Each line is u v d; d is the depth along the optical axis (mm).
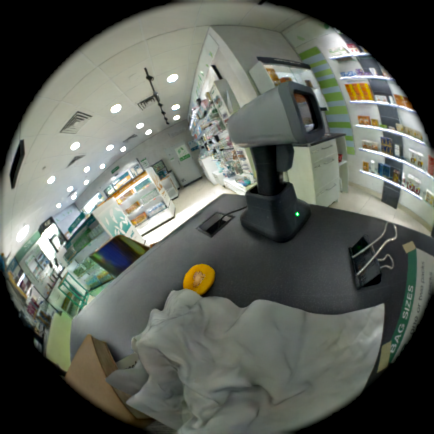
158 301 172
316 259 131
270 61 642
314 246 146
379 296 53
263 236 202
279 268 147
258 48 671
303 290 112
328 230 152
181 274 205
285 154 127
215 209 346
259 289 137
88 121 1202
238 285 152
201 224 308
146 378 60
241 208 280
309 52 505
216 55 883
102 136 2129
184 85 2062
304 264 135
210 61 1065
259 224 198
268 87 865
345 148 1125
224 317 106
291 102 64
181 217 3166
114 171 5112
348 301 75
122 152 4484
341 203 1389
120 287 231
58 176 1696
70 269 1307
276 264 154
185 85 2078
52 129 511
